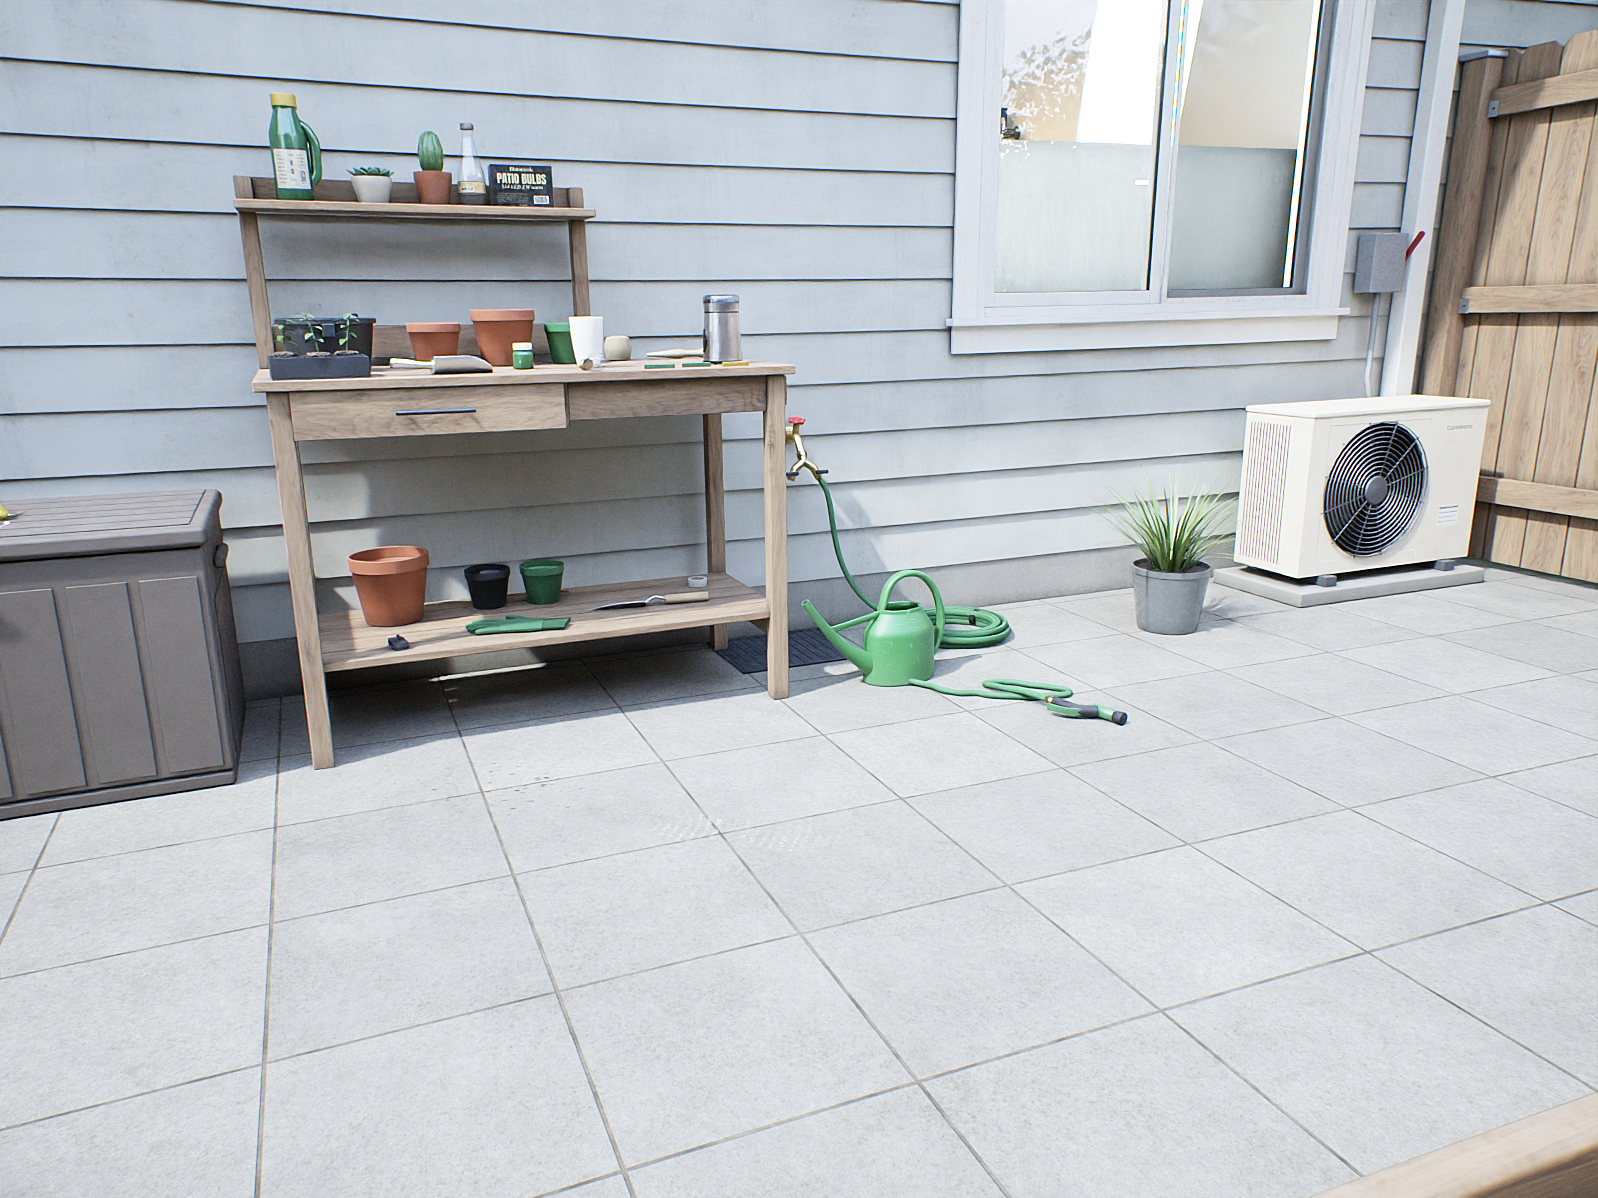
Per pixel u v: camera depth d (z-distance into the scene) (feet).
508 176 9.368
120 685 7.849
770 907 6.498
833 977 5.824
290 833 7.514
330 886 6.822
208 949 6.190
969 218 11.601
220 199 9.135
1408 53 13.305
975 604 12.748
